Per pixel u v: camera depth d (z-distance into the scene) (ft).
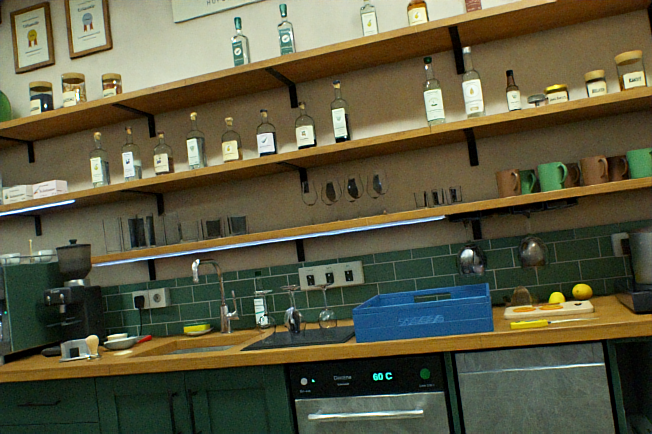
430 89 6.679
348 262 7.477
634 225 6.642
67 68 9.002
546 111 6.107
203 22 8.330
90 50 8.806
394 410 5.521
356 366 5.619
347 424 5.650
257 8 8.090
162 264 8.443
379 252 7.524
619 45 6.750
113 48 8.764
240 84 7.600
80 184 8.886
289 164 7.199
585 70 6.852
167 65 8.486
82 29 8.899
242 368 5.929
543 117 6.287
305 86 7.862
